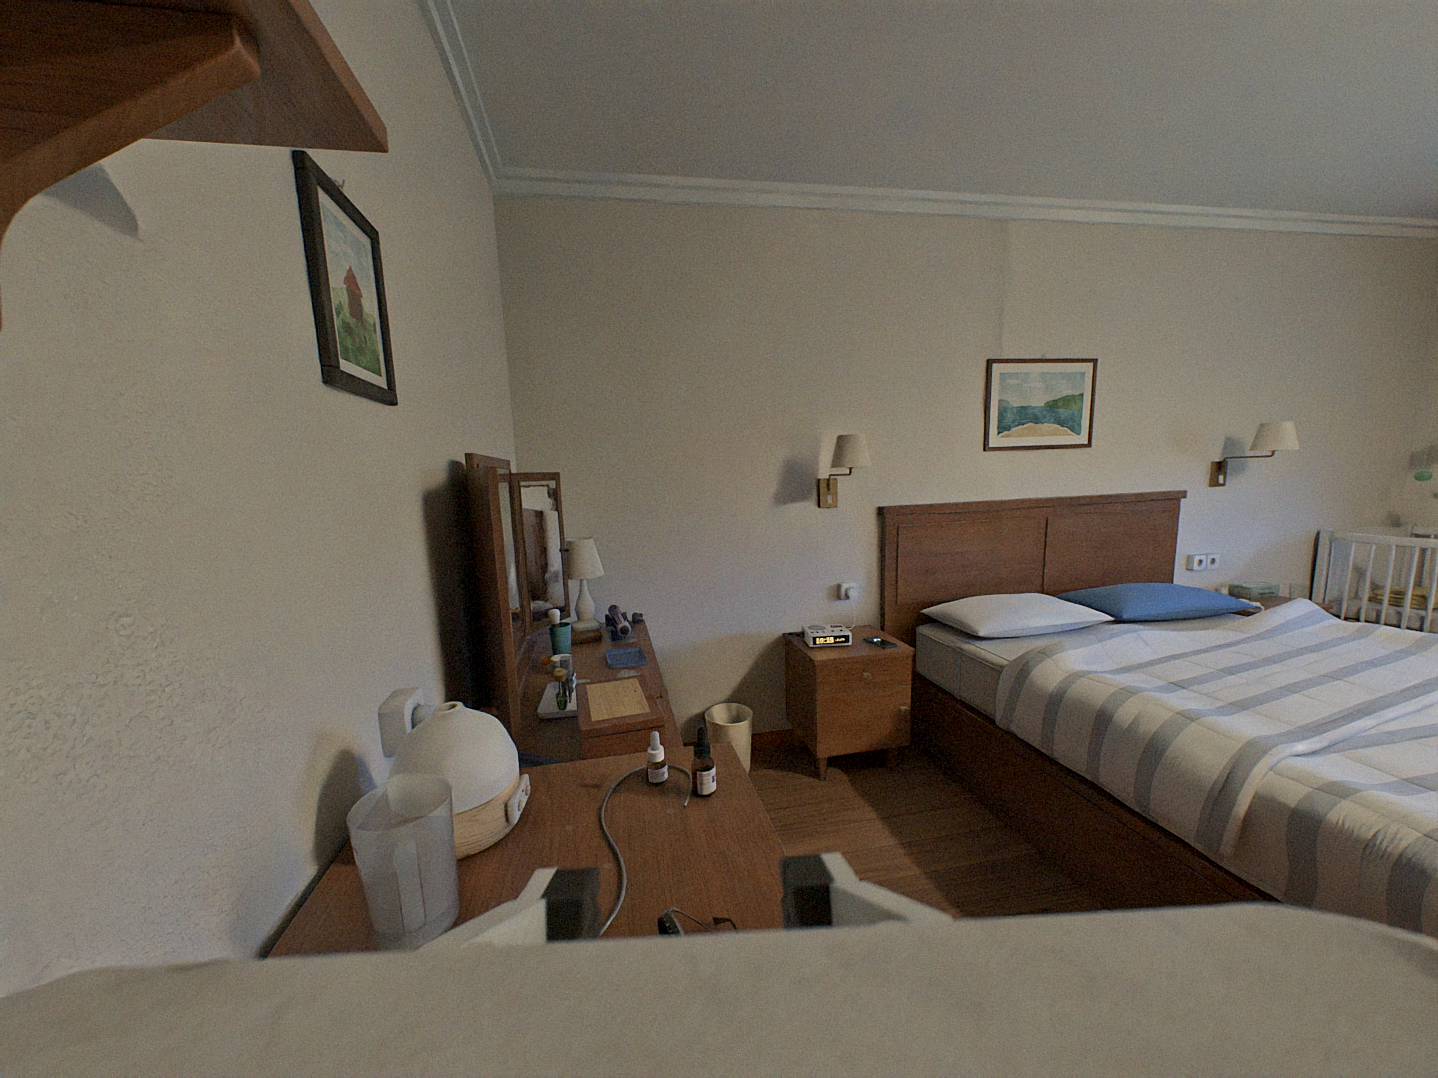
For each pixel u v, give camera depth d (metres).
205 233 0.492
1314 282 2.805
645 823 0.652
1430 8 1.456
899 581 2.545
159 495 0.422
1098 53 1.569
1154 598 2.368
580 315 2.181
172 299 0.448
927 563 2.559
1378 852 0.979
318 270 0.668
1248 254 2.709
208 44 0.278
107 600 0.373
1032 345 2.563
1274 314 2.788
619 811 0.678
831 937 0.076
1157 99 1.782
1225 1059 0.053
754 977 0.068
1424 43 1.582
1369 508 3.090
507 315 2.132
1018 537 2.629
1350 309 2.871
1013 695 1.790
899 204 2.332
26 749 0.316
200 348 0.477
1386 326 2.930
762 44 1.485
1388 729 1.352
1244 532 2.950
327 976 0.072
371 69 0.920
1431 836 0.950
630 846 0.613
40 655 0.327
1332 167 2.257
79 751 0.347
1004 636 2.202
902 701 2.252
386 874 0.466
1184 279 2.663
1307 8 1.439
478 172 1.815
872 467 2.502
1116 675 1.690
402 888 0.454
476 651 1.373
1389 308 2.917
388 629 0.840
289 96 0.338
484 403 1.669
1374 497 3.085
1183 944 0.070
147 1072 0.057
